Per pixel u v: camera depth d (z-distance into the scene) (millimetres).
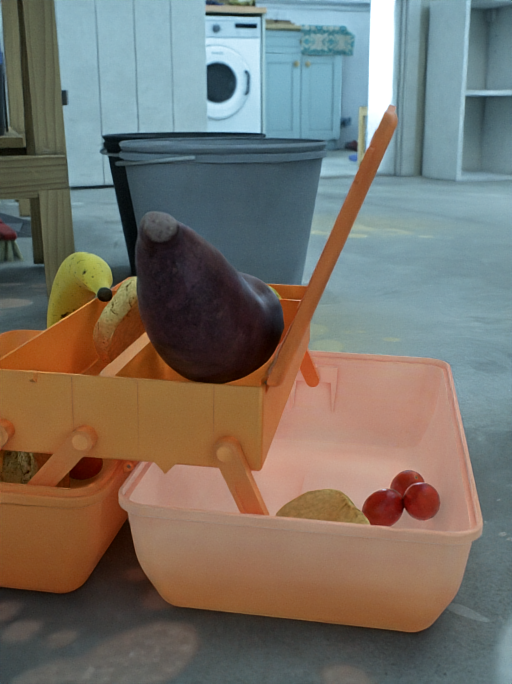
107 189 3190
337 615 483
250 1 5352
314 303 449
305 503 564
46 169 1215
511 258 1702
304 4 5990
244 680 451
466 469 533
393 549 455
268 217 1099
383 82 3806
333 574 468
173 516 466
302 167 1107
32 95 1218
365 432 764
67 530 487
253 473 693
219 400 471
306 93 5801
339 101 5884
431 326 1177
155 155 1072
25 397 490
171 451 484
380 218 2323
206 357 450
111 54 3124
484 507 644
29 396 490
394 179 3578
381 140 420
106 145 1445
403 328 1166
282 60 5695
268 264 1127
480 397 888
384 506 569
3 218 2215
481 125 3751
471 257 1715
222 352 450
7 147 1450
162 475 556
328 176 3738
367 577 465
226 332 443
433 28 3543
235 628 496
